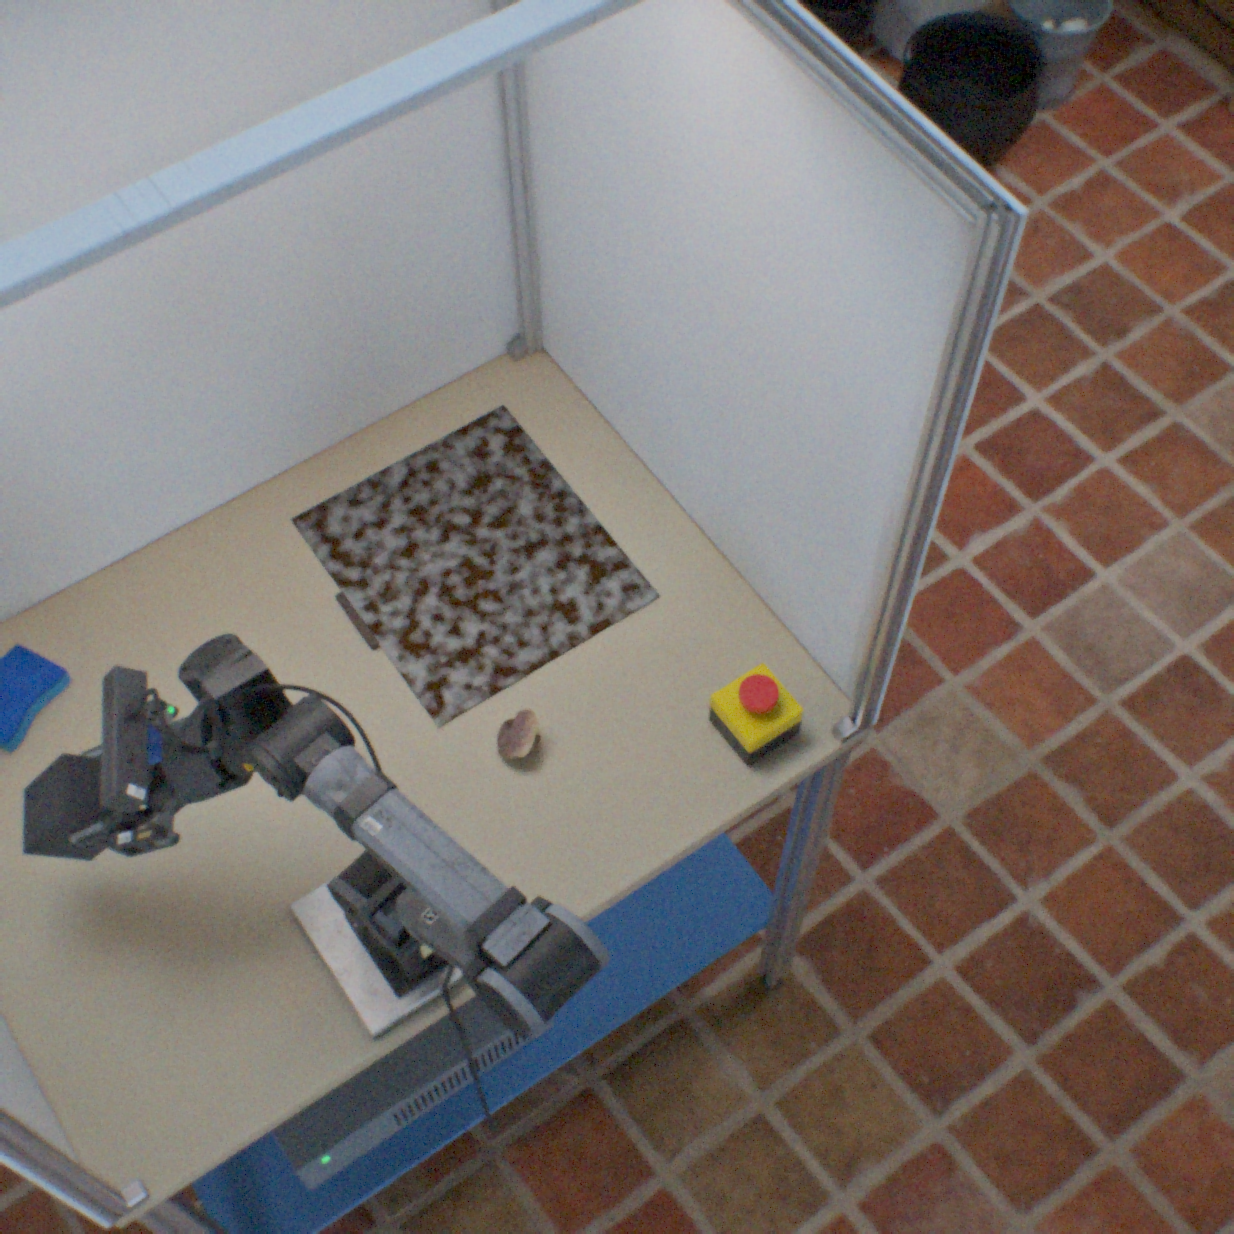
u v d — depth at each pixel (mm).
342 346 1774
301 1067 1545
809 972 2484
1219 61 3411
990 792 2626
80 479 1686
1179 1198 2319
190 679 1353
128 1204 1469
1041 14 3337
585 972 1240
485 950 1236
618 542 1827
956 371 1187
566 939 1234
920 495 1327
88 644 1768
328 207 1606
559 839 1655
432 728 1716
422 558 1814
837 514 1522
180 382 1667
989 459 2939
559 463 1879
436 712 1722
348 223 1639
